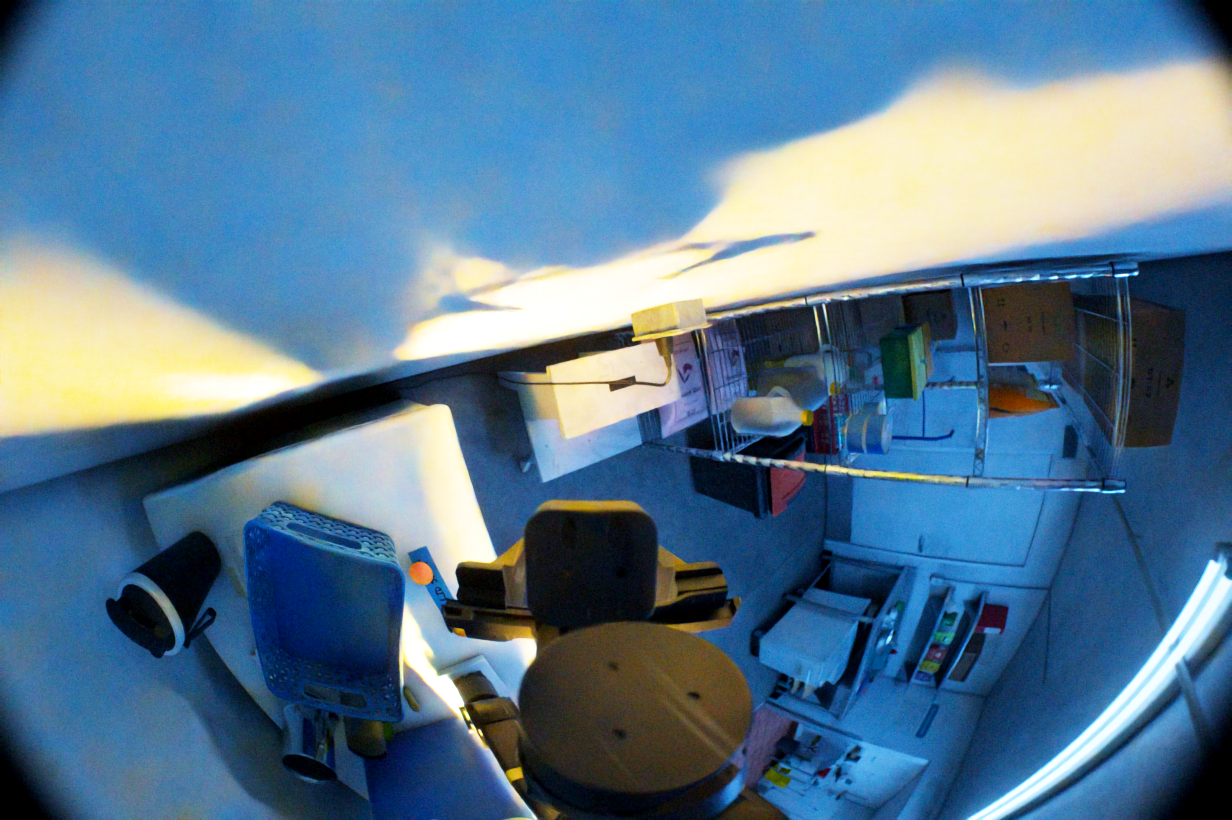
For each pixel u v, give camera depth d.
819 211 0.115
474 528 0.483
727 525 2.044
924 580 1.920
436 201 0.061
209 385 0.115
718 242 0.158
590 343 1.581
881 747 1.308
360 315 0.128
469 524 0.479
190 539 0.205
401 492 0.431
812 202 0.103
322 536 0.357
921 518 1.992
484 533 0.492
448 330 0.265
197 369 0.081
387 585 0.401
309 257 0.059
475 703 0.352
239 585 0.265
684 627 0.185
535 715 0.063
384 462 0.421
